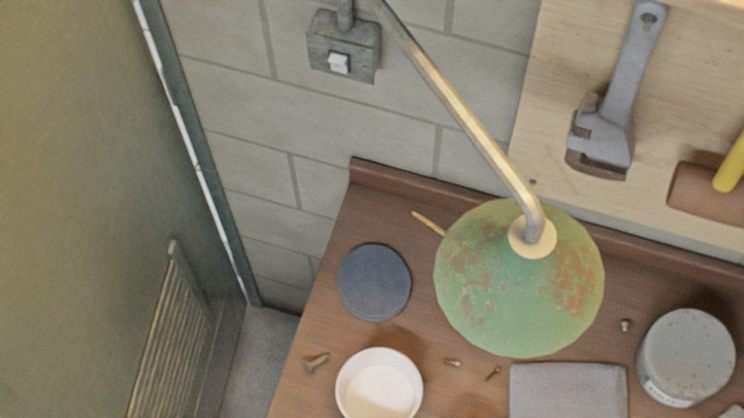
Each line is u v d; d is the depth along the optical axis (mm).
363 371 1542
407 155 1560
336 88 1440
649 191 1387
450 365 1551
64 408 1395
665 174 1334
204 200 1941
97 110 1325
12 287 1162
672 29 1063
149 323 1728
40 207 1201
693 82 1135
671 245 1562
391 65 1341
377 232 1629
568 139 1213
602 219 1554
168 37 1437
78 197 1315
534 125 1325
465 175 1561
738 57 1070
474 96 1348
